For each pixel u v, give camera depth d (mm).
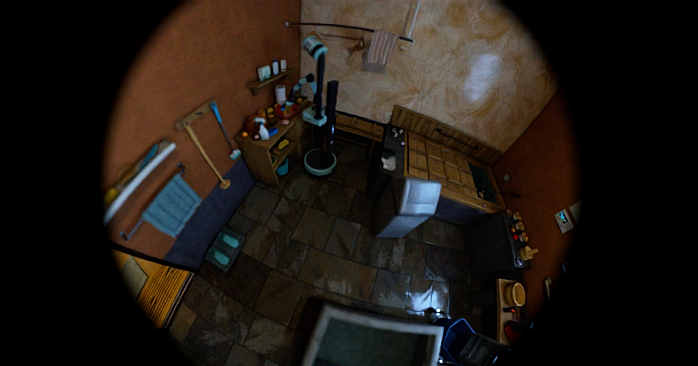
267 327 953
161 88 509
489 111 1444
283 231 1558
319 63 948
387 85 1749
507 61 951
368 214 1812
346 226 1690
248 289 1133
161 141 625
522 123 1305
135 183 433
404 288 1309
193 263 1043
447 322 870
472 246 1601
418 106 1813
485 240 1420
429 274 1407
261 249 1401
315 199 1854
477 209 1476
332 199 1882
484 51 1010
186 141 811
